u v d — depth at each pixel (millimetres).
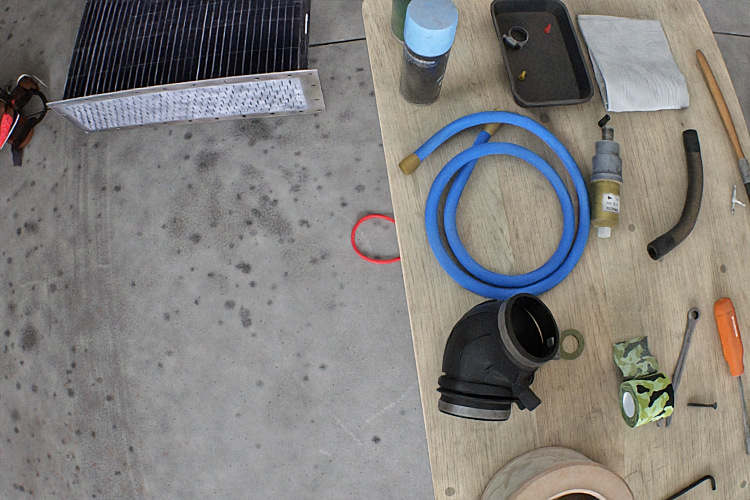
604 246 610
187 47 1191
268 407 1257
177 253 1313
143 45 1192
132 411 1249
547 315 538
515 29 648
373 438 1248
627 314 598
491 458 572
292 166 1348
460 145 627
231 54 1187
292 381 1268
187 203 1333
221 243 1317
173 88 1155
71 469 1218
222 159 1351
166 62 1185
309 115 1369
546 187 620
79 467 1220
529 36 648
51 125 1370
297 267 1309
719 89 630
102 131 1359
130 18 1206
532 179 622
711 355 589
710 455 569
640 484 565
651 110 634
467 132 630
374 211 1331
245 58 1189
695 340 592
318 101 1303
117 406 1250
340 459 1239
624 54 639
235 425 1249
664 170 626
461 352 514
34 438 1228
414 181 620
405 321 1291
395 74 641
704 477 560
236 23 1205
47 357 1266
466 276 591
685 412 578
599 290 602
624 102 623
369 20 653
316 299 1298
